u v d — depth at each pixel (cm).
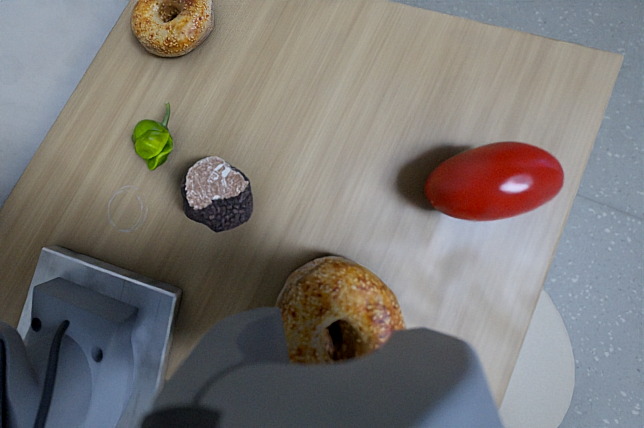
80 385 17.2
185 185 19.9
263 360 12.3
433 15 22.4
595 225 68.7
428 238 18.6
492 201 15.0
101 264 23.4
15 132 28.4
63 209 27.0
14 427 14.7
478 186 15.3
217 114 25.3
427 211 19.0
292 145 22.7
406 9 23.2
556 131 18.3
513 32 20.5
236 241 21.9
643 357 61.0
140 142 22.0
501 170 15.0
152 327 20.2
